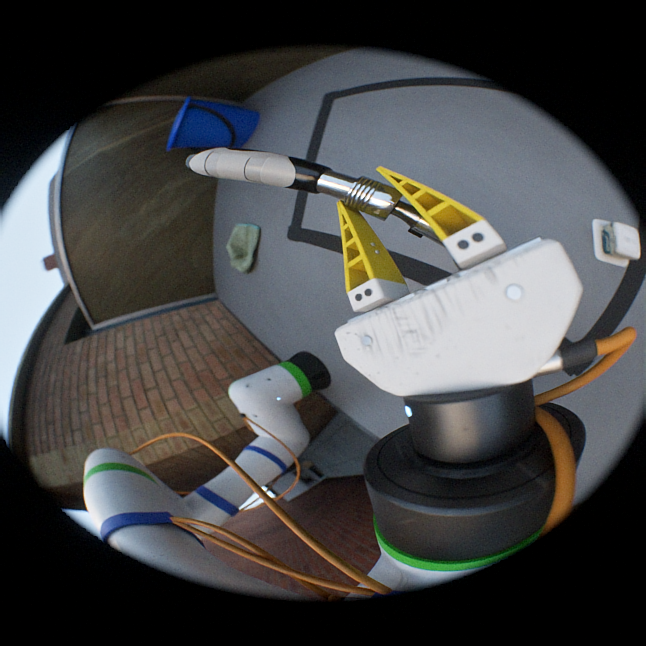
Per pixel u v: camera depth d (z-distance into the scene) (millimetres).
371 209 98
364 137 203
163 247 693
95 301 569
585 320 106
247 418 415
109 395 593
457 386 54
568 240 96
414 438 62
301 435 457
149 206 516
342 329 99
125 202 424
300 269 465
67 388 480
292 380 483
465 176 153
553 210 93
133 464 139
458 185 168
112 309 660
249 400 416
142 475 121
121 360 796
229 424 689
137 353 881
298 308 529
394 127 159
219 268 883
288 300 548
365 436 2022
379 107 138
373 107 143
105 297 603
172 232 676
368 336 85
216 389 833
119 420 512
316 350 542
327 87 134
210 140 328
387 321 77
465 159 135
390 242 286
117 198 384
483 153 111
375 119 163
